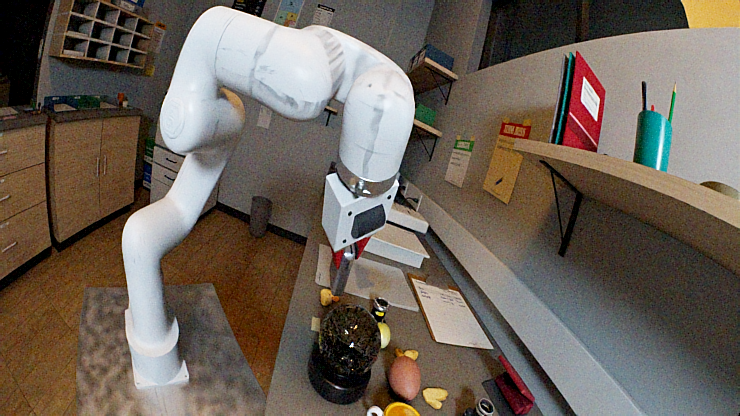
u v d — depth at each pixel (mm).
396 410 305
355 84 234
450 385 439
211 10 199
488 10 1229
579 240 442
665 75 184
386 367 443
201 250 1908
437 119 1628
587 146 385
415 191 1632
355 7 2374
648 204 190
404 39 2510
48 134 523
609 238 350
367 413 302
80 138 818
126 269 245
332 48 244
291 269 2353
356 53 271
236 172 2642
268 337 1488
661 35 170
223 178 2637
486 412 325
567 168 360
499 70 953
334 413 313
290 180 2735
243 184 2682
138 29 1307
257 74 215
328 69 232
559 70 573
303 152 2684
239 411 352
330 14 2361
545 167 464
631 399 169
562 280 469
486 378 479
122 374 239
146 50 1386
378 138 238
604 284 338
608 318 303
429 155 1584
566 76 390
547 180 597
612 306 301
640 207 223
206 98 235
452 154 1287
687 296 120
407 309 667
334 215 322
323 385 327
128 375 249
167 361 300
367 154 251
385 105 222
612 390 215
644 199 191
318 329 473
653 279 212
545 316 461
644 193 179
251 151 2613
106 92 1207
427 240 1353
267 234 2756
